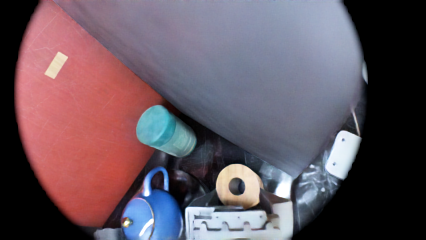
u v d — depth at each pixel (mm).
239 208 142
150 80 236
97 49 224
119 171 316
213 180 274
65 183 239
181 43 70
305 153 94
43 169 207
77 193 260
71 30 192
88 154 259
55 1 160
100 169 283
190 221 149
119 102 274
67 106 216
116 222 313
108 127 273
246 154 272
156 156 362
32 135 187
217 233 124
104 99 254
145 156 356
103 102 254
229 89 82
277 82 51
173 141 273
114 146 292
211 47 58
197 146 326
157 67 136
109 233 247
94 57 224
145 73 206
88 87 230
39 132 195
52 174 219
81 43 206
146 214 175
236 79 68
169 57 95
